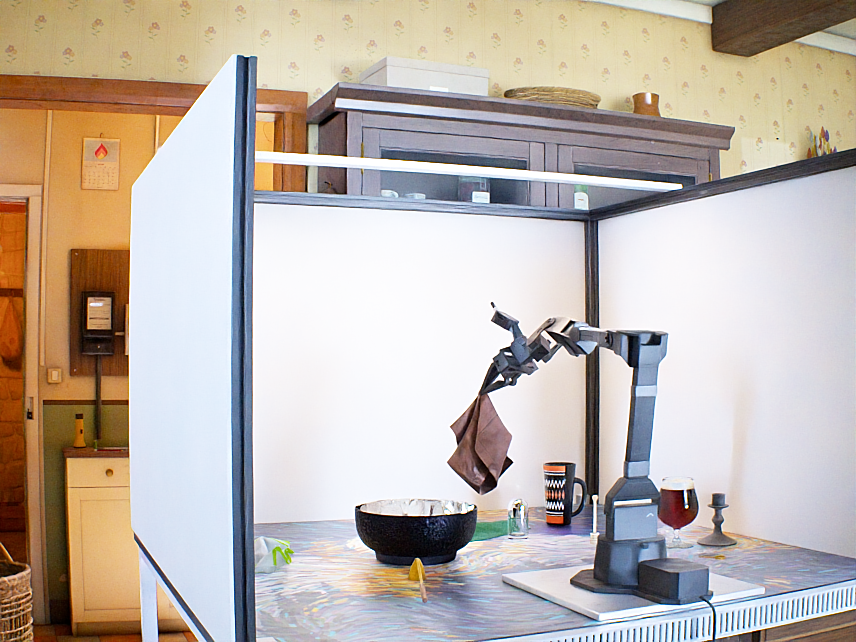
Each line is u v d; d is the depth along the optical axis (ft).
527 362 7.098
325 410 8.726
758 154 12.821
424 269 9.109
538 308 9.517
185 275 5.593
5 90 9.497
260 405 8.519
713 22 12.550
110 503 15.097
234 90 4.582
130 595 15.136
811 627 11.065
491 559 6.980
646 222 8.943
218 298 4.722
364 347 8.877
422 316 9.086
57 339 15.757
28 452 15.476
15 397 24.739
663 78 12.318
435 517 6.651
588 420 9.633
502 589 6.048
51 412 15.674
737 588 5.669
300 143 10.579
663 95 12.305
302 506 8.618
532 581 6.067
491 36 11.478
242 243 4.596
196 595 5.283
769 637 10.827
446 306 9.175
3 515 23.558
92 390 15.930
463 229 9.264
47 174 15.749
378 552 6.867
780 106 13.006
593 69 11.951
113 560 15.070
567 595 5.677
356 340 8.852
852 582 5.824
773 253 7.388
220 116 4.787
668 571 5.405
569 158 10.603
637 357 5.830
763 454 7.445
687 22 12.501
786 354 7.241
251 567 4.531
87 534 14.946
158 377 6.532
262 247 8.575
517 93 10.889
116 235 16.157
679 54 12.428
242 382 4.574
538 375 9.492
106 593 15.003
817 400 6.921
